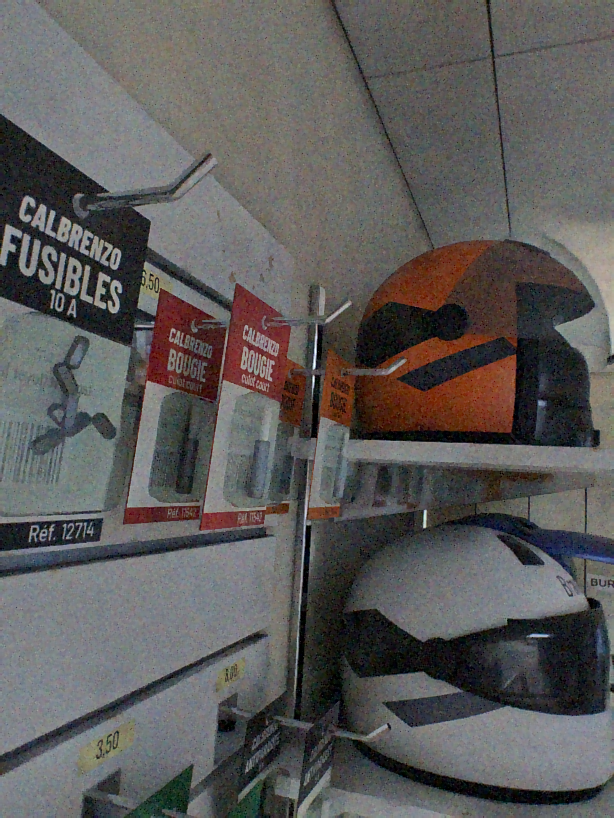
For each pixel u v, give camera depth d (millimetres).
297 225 744
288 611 738
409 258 1384
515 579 653
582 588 1467
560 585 667
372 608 697
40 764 342
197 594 499
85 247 239
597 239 1570
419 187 1355
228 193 536
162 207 443
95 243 244
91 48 400
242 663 572
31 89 328
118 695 406
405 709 648
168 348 384
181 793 405
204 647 511
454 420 670
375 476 742
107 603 394
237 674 563
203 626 508
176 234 461
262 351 394
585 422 964
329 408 527
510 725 610
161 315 374
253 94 625
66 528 244
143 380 422
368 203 1048
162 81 475
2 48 310
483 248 709
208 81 541
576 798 622
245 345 371
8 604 319
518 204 1407
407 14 863
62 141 350
